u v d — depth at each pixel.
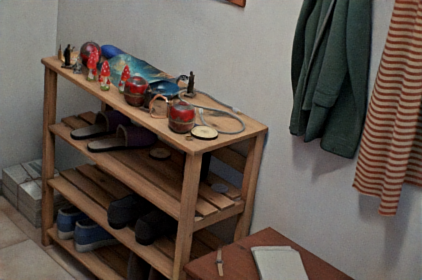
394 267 2.186
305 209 2.394
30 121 3.290
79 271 2.913
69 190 2.839
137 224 2.558
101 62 2.689
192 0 2.548
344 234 2.300
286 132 2.379
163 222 2.608
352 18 1.966
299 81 2.180
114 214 2.616
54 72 2.711
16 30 3.047
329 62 2.040
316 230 2.380
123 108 2.394
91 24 2.999
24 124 3.273
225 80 2.522
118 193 2.867
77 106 3.204
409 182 2.068
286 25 2.278
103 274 2.779
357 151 2.194
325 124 2.196
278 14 2.291
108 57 2.731
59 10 3.146
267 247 2.358
